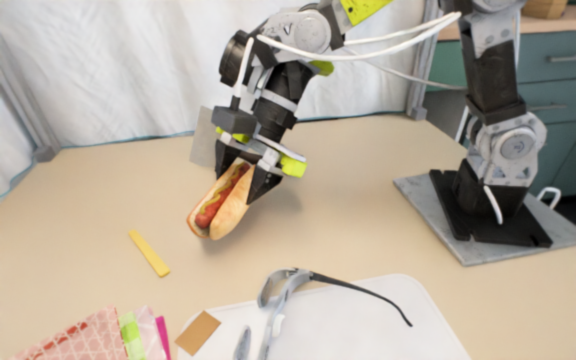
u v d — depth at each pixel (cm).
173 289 39.3
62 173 63.3
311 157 65.9
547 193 145.9
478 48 34.6
